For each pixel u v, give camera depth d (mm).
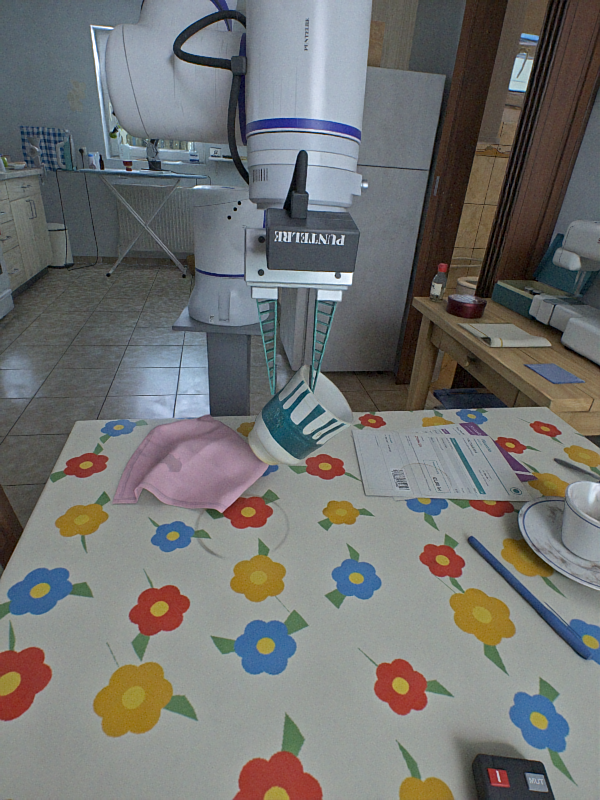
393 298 2428
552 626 403
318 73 337
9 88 3801
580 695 354
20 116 3906
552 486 589
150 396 2262
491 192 3205
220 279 1018
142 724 316
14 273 3301
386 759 308
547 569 465
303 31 326
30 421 1993
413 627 397
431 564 461
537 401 857
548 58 1217
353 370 2603
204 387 2385
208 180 4401
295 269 336
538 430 715
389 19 2280
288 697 339
